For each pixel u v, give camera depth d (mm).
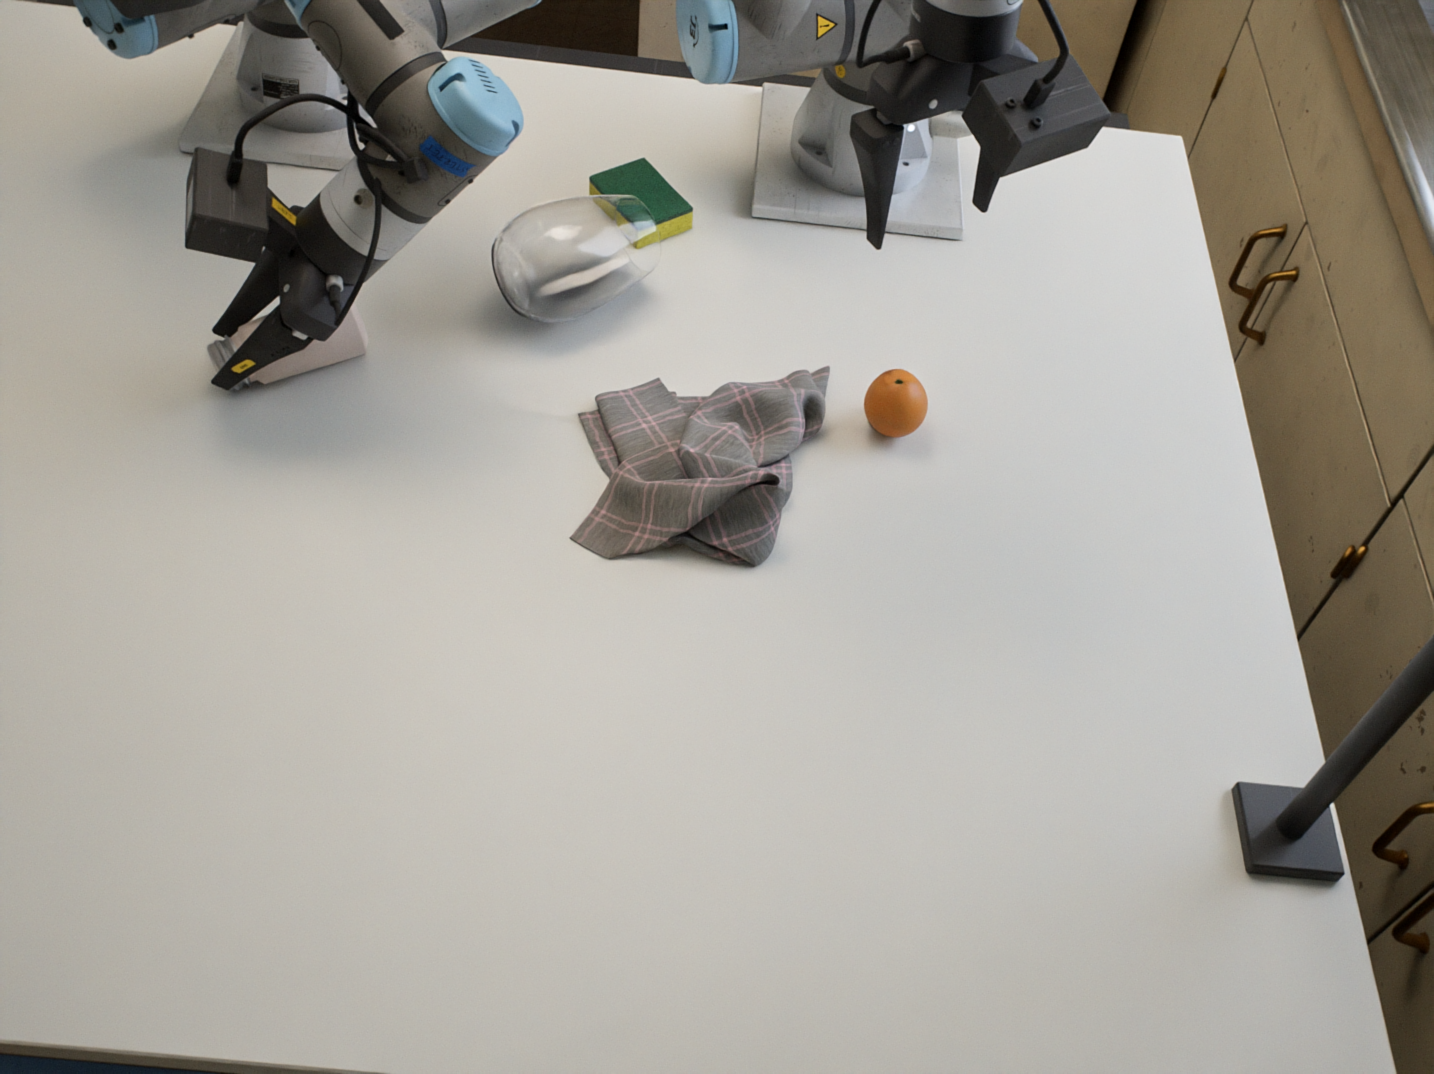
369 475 1005
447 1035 766
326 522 975
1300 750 934
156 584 930
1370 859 1226
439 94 869
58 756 846
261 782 849
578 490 1015
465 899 815
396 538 972
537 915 813
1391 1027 1162
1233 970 833
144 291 1098
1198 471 1086
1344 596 1329
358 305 1111
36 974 765
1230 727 941
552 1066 761
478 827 844
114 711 869
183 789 841
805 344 1132
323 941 792
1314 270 1476
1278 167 1605
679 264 1178
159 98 1250
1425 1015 1113
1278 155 1609
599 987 790
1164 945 839
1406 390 1252
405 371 1072
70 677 881
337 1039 759
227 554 950
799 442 1041
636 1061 767
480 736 882
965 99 839
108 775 842
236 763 855
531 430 1046
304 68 1182
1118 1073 788
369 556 961
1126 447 1095
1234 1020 814
